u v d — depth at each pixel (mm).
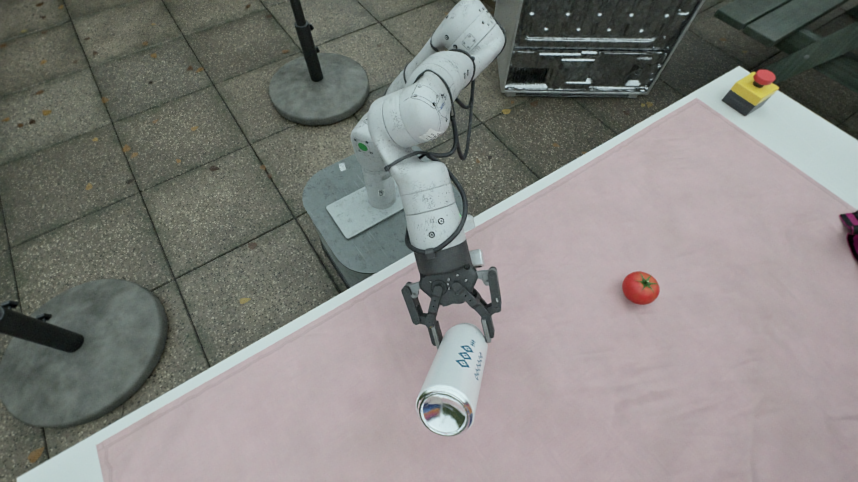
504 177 1725
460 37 658
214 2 2351
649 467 559
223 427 577
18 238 1543
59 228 1568
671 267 716
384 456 561
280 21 2266
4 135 1808
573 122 1896
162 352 1321
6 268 1479
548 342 645
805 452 571
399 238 1220
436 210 483
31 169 1713
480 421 585
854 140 879
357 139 996
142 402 1257
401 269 707
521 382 614
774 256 730
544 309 673
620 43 1709
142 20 2254
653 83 1882
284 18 2281
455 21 647
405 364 625
